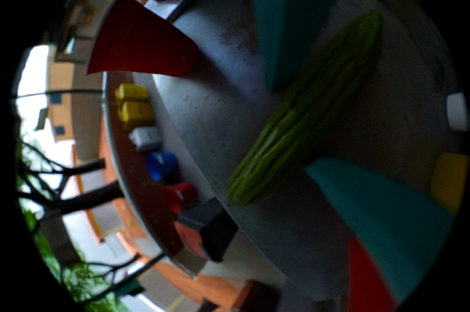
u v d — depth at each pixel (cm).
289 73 5.8
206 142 13.0
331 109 5.6
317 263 9.5
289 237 10.7
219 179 13.0
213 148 12.7
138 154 120.3
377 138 6.7
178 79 13.7
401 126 5.3
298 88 6.3
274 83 6.7
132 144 119.3
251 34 9.6
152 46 7.0
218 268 139.9
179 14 12.9
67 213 83.1
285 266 11.2
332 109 5.6
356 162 7.7
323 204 9.1
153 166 121.0
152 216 95.2
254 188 7.8
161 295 294.4
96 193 188.1
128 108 108.2
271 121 7.4
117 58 5.3
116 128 108.4
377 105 6.3
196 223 67.0
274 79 6.0
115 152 95.8
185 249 107.9
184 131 14.1
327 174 5.0
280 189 10.6
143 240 304.1
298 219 10.2
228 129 11.8
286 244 10.9
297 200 10.0
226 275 137.0
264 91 10.1
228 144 12.0
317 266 9.5
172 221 108.1
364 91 6.7
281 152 6.9
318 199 9.3
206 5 10.9
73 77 141.4
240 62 10.5
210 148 12.9
